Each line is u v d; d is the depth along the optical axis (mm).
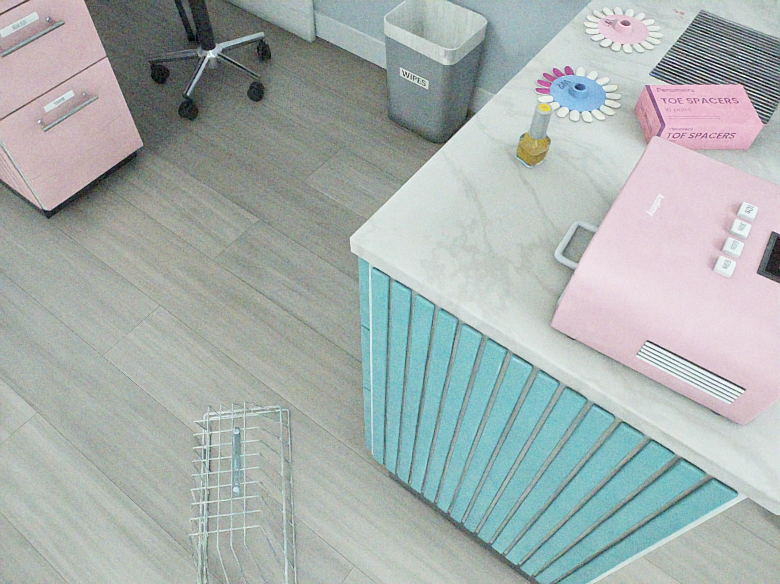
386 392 970
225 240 1660
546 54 895
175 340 1485
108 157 1671
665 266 546
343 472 1312
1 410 1376
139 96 1986
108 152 1662
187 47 2136
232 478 1052
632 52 902
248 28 2205
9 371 1431
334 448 1342
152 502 1270
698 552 1234
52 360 1449
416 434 1017
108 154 1665
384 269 695
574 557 931
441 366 768
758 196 596
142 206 1723
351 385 1427
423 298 688
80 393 1403
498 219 716
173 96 1989
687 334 533
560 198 736
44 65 1391
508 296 655
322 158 1842
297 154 1849
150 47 2133
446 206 726
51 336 1485
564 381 622
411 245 692
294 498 1280
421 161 1842
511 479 877
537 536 968
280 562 1210
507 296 655
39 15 1325
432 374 800
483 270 674
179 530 1240
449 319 676
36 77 1390
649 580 1203
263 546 1226
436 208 724
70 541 1224
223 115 1942
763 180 611
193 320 1517
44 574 1189
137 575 1192
